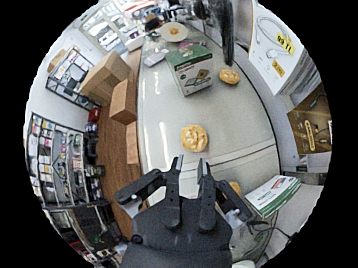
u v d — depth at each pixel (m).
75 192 0.952
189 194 0.216
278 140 0.194
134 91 1.407
